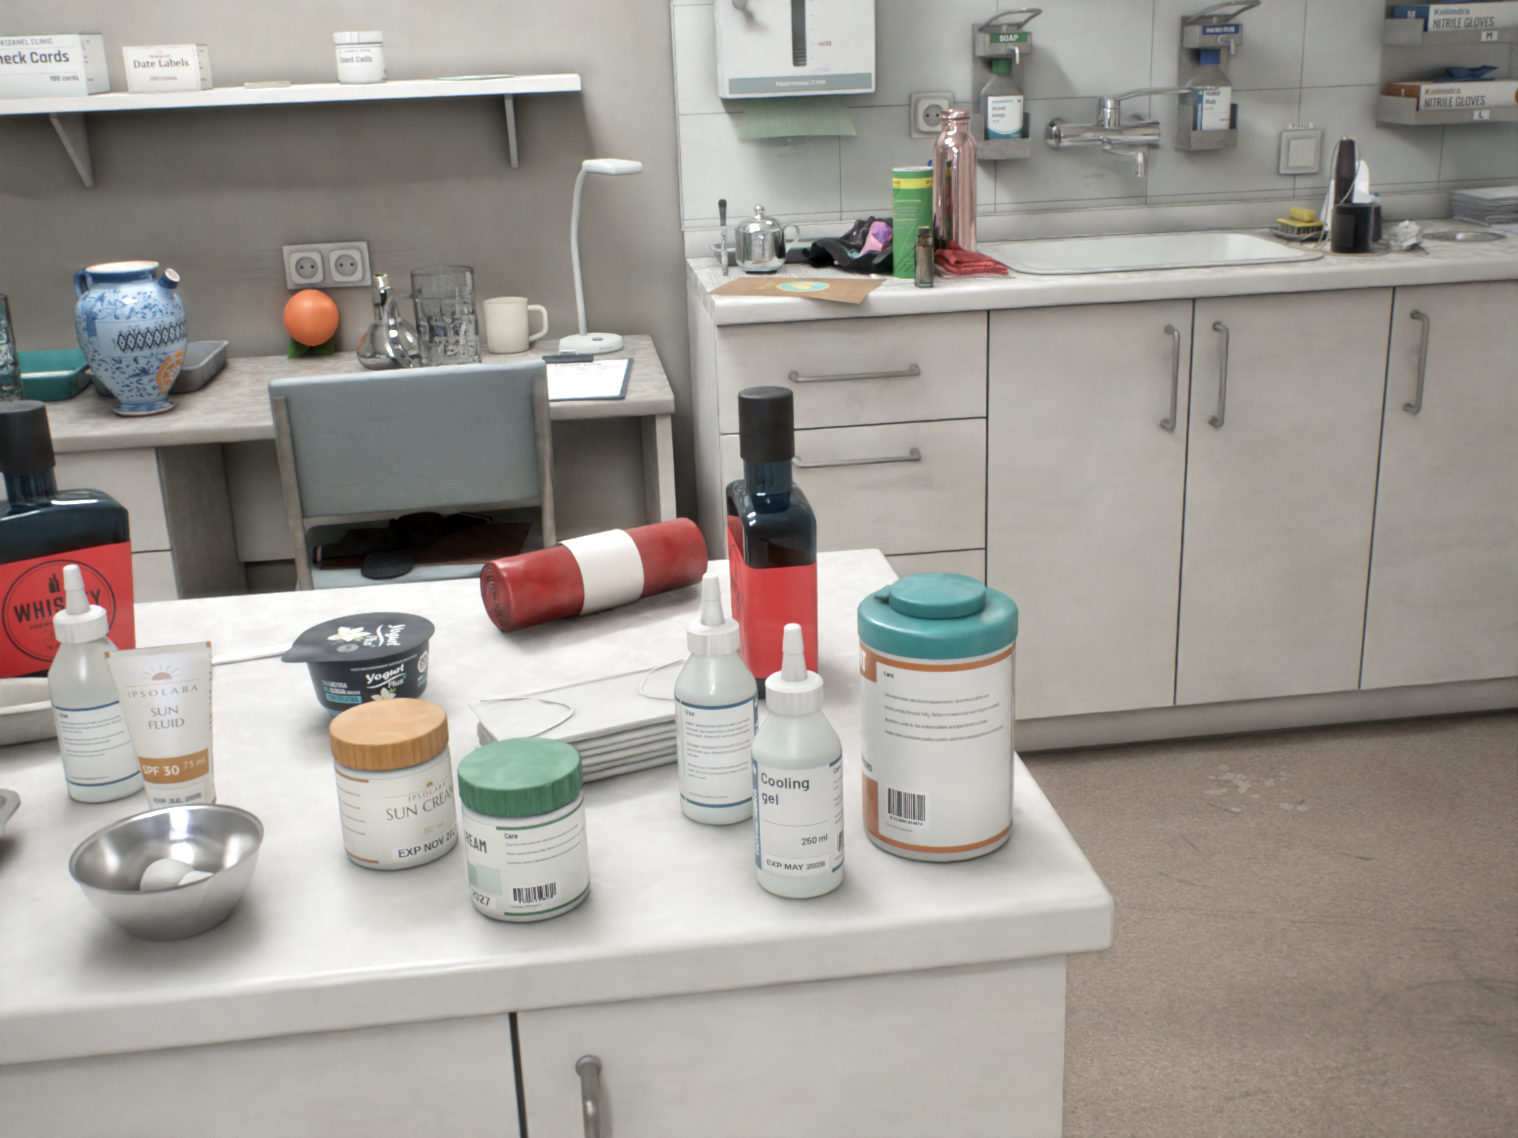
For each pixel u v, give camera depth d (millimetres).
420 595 1535
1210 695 2952
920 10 3012
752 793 983
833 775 963
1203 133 3073
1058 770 2953
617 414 2597
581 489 3152
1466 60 3171
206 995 912
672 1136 1010
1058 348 2713
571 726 1136
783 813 961
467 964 929
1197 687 2944
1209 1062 2122
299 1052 958
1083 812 2795
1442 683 3088
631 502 3173
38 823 1112
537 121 2993
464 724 1245
